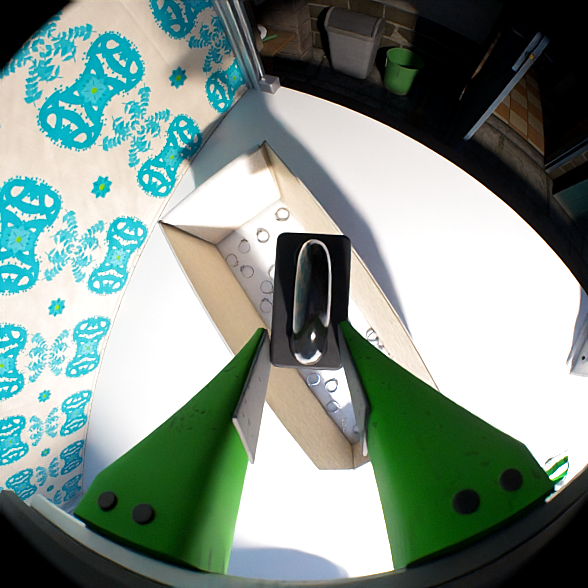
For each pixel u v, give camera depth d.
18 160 0.118
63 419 0.326
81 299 0.301
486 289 0.319
